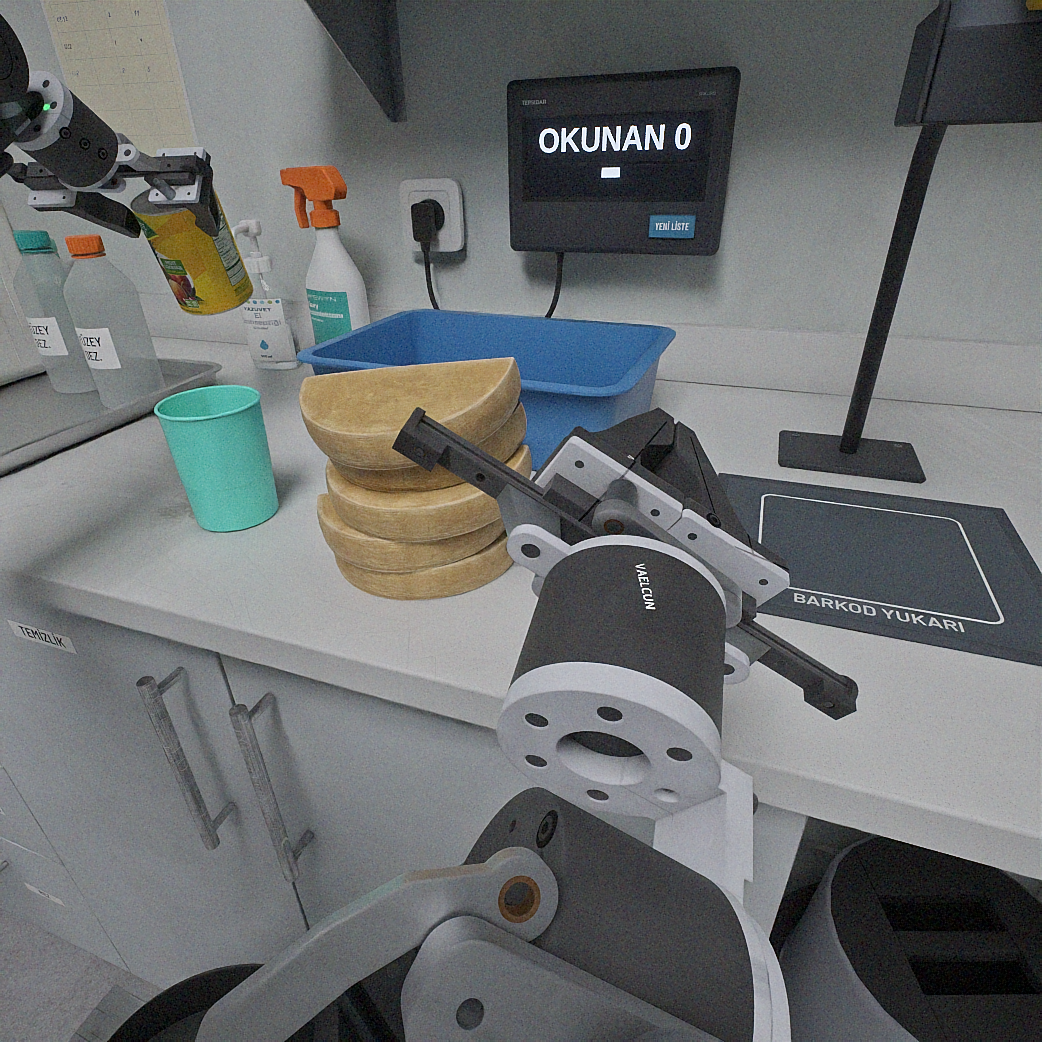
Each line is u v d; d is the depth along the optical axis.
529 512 0.195
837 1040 0.703
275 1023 0.090
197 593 0.440
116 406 0.708
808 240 0.707
